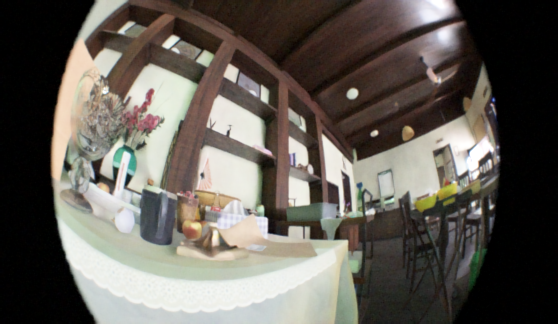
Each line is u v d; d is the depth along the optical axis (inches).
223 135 43.15
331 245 15.10
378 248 85.87
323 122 120.79
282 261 9.85
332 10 47.98
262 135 70.33
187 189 30.85
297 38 69.25
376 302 23.80
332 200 142.97
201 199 23.97
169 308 2.48
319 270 10.52
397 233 94.24
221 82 47.41
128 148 20.37
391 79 75.77
